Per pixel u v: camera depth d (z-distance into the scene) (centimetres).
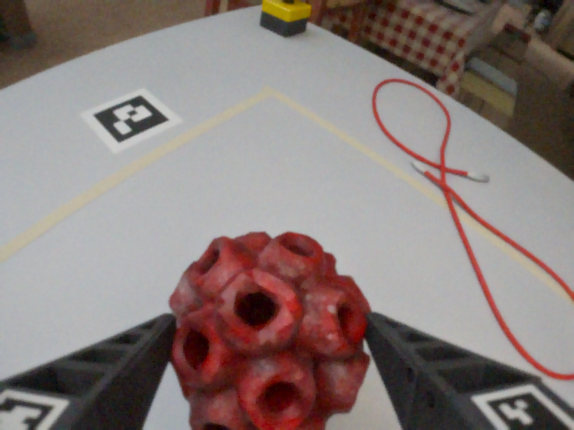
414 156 41.2
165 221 28.3
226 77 44.7
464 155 44.7
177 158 33.3
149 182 30.6
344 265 29.2
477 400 6.2
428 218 35.1
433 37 105.7
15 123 32.0
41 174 28.6
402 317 27.0
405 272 30.0
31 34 171.9
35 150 30.2
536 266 34.0
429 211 35.8
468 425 5.6
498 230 35.4
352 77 52.1
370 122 44.5
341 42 61.0
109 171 30.5
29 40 173.2
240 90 43.3
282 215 31.3
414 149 42.7
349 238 31.2
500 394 6.3
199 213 29.6
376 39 119.5
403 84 54.8
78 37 189.8
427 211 35.7
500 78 162.6
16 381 6.3
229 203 31.0
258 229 29.8
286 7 53.6
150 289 24.3
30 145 30.5
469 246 32.8
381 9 110.8
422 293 28.8
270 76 47.1
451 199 37.9
